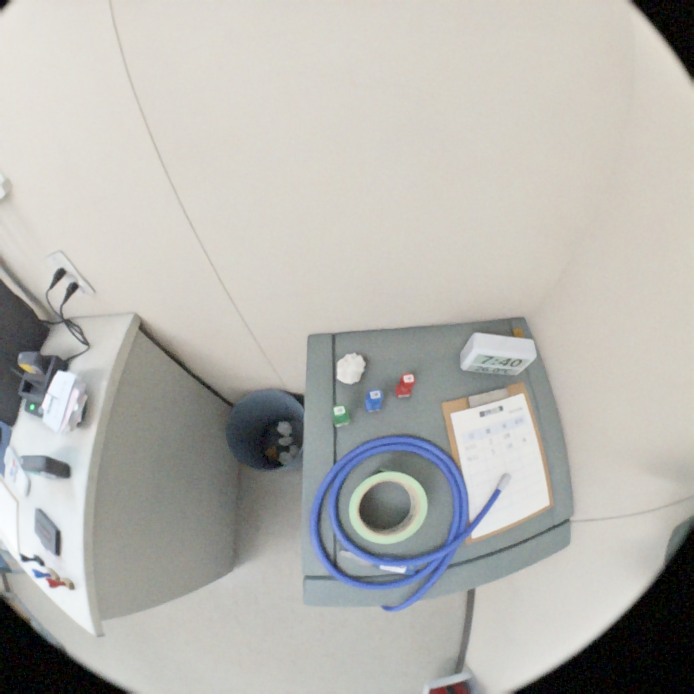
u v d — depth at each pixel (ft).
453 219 0.978
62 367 1.208
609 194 0.675
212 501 2.044
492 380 1.285
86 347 1.362
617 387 0.690
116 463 1.105
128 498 1.088
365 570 0.790
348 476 1.107
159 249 1.108
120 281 1.277
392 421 1.251
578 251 1.001
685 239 0.257
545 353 1.362
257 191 0.906
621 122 0.403
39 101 0.398
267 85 0.603
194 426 2.077
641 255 0.543
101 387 1.165
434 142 0.733
